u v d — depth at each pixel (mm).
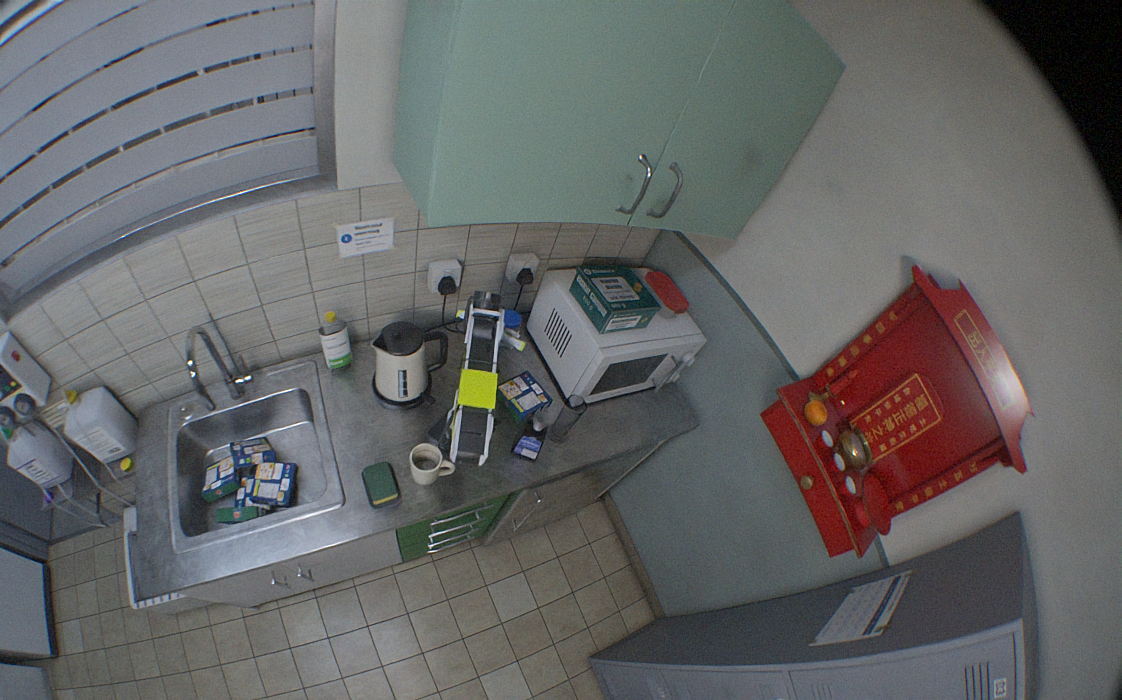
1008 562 236
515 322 1182
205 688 1307
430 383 1134
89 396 710
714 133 516
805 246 719
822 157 538
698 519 1451
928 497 527
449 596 1762
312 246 806
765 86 393
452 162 485
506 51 327
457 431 695
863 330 649
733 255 954
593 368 1031
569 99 422
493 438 1117
